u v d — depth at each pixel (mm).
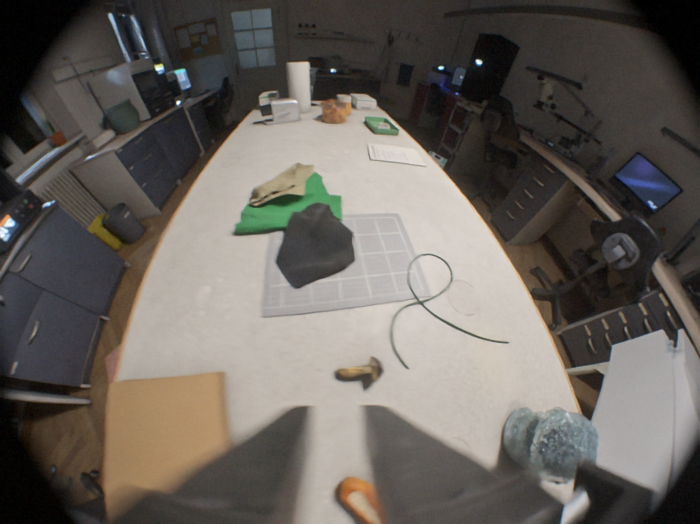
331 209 410
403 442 56
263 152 564
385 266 347
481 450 191
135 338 211
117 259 965
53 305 450
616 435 271
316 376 237
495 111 1208
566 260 1646
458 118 2286
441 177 580
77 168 726
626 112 698
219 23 1496
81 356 571
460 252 394
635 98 577
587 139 924
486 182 1946
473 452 190
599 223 757
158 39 1207
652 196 650
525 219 1428
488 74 1727
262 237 358
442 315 307
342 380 238
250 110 2874
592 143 1102
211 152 2241
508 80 1760
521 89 1643
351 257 345
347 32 2094
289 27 1868
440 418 217
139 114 1004
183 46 1551
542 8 646
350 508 147
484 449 191
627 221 568
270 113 700
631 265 565
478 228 452
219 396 184
